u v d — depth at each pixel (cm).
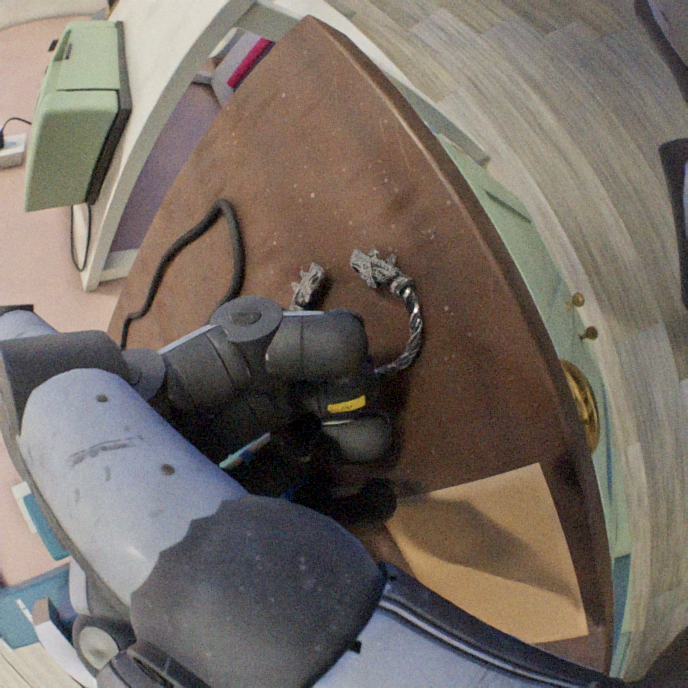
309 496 15.9
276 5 24.5
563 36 59.0
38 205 33.2
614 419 83.6
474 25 74.0
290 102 16.1
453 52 82.3
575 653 12.6
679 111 45.1
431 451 16.3
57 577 22.3
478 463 15.0
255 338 10.9
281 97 16.3
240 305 12.1
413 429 16.7
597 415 21.7
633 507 81.0
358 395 14.0
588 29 51.9
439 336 14.8
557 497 12.9
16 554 27.2
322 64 14.3
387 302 15.9
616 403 82.6
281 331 11.4
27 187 28.9
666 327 68.9
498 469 14.5
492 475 14.7
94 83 26.7
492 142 86.8
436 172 13.0
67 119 24.7
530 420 13.2
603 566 12.3
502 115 82.1
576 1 47.7
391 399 17.0
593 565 12.0
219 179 20.7
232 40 96.0
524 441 13.5
